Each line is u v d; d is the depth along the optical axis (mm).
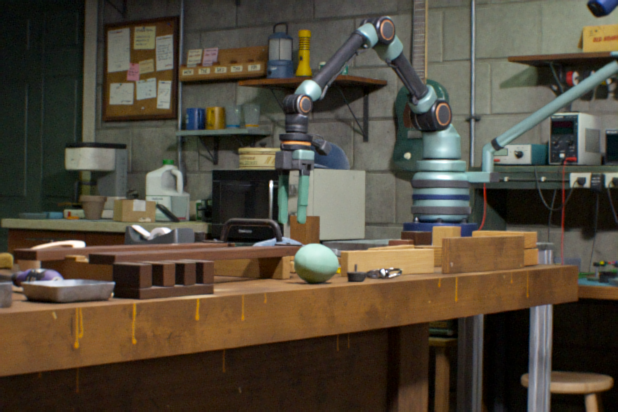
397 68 2882
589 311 4444
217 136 5459
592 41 4229
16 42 6367
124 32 5789
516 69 4612
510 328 4627
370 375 2106
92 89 5911
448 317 2136
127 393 1662
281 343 1918
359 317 1931
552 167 4237
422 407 2189
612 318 4385
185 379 1751
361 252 2115
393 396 2141
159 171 5313
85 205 5343
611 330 4387
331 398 2021
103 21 5904
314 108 5161
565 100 2832
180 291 1654
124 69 5788
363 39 2784
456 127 4765
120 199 5578
